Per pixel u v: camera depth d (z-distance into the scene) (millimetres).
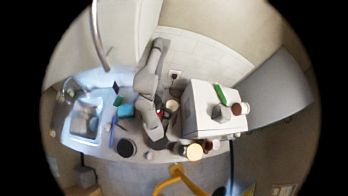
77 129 472
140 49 138
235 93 626
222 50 398
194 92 496
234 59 448
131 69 500
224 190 1382
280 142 663
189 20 244
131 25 68
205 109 479
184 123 630
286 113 269
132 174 1117
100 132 483
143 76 222
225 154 1711
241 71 547
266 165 809
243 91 664
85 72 351
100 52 63
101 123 506
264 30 157
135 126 593
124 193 913
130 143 476
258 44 276
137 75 218
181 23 260
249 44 306
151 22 143
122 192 908
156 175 1233
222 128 472
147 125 380
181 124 698
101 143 463
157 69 435
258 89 504
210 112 482
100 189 726
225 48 380
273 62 307
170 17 225
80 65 83
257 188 772
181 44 377
